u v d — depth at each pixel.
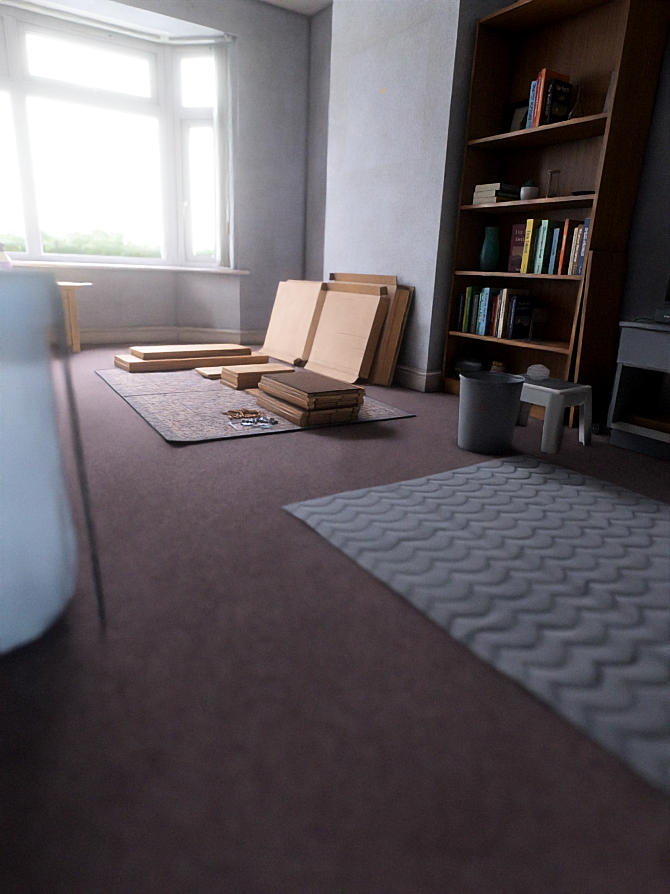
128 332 4.605
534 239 2.674
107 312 4.495
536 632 1.087
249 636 1.042
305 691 0.914
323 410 2.427
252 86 4.250
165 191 4.598
